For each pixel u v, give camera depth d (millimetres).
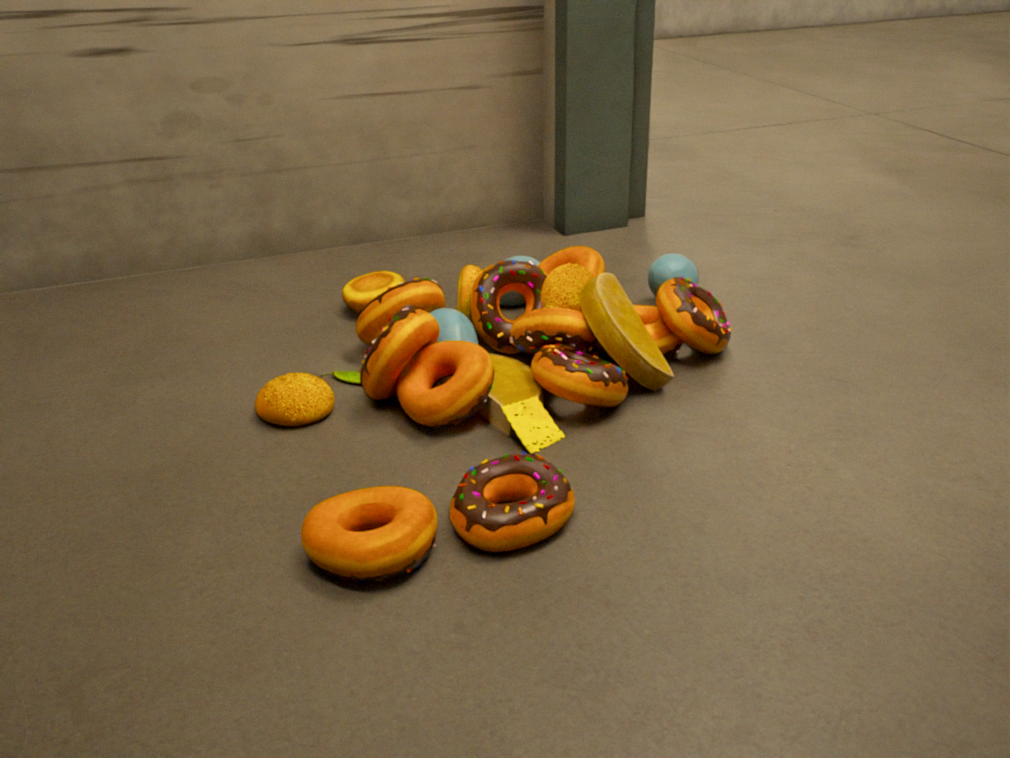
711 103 2190
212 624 704
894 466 872
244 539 793
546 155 1441
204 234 1321
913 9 3269
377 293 1160
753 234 1419
